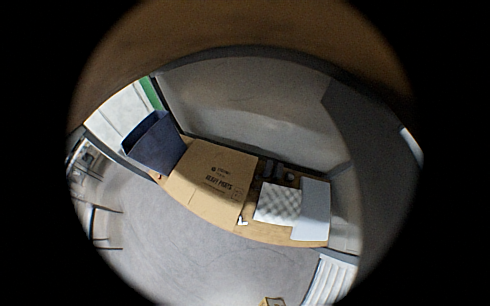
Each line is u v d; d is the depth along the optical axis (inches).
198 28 2.04
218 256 14.99
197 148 25.93
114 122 20.09
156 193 24.55
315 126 16.45
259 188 22.61
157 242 13.37
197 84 18.16
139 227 14.15
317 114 14.33
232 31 3.16
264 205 17.12
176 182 19.16
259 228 16.39
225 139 33.06
